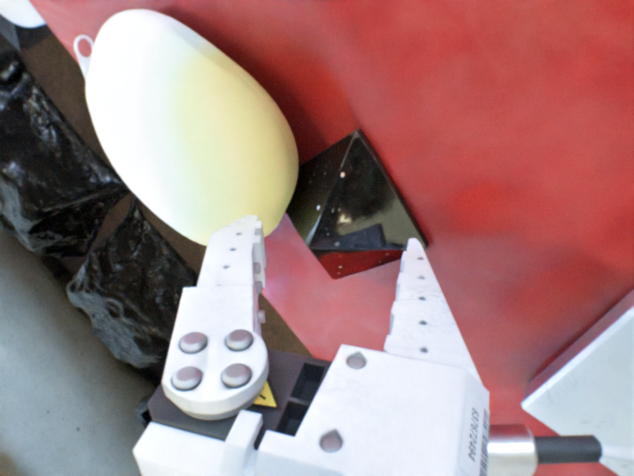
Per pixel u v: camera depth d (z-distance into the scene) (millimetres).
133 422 2079
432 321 132
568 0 133
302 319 256
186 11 201
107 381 2085
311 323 254
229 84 176
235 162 179
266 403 108
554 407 183
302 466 92
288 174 182
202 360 109
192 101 178
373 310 227
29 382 1919
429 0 151
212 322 118
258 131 175
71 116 1605
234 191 185
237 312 121
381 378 108
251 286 128
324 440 96
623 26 129
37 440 1856
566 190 157
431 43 157
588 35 134
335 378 108
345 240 187
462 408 101
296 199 200
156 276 1642
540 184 161
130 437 2048
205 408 101
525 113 153
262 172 179
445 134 169
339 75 179
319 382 120
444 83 161
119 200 1690
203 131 179
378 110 178
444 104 165
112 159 220
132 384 2139
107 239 1578
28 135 1590
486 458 98
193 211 200
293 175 185
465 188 175
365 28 166
